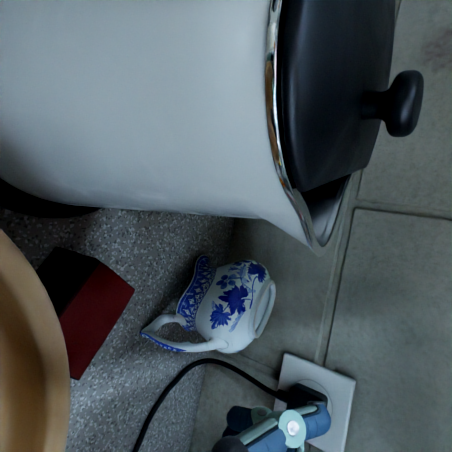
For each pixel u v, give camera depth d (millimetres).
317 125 120
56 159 177
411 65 419
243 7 111
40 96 158
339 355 424
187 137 134
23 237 272
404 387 388
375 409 399
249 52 112
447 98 397
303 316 450
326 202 191
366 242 422
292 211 150
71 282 262
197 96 123
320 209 190
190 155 139
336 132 132
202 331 370
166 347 366
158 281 401
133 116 140
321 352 438
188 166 144
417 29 421
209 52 117
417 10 424
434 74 406
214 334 355
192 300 383
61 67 147
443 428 368
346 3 118
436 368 375
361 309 417
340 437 406
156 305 404
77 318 260
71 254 281
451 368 369
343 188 190
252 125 120
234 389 488
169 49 123
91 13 137
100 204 217
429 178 396
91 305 267
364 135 163
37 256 283
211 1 115
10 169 203
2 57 161
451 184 386
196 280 402
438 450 369
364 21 131
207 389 510
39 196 230
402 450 384
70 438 339
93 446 364
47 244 287
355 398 410
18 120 171
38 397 168
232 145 128
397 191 411
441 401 371
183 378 472
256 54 111
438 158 394
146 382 413
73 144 164
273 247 481
